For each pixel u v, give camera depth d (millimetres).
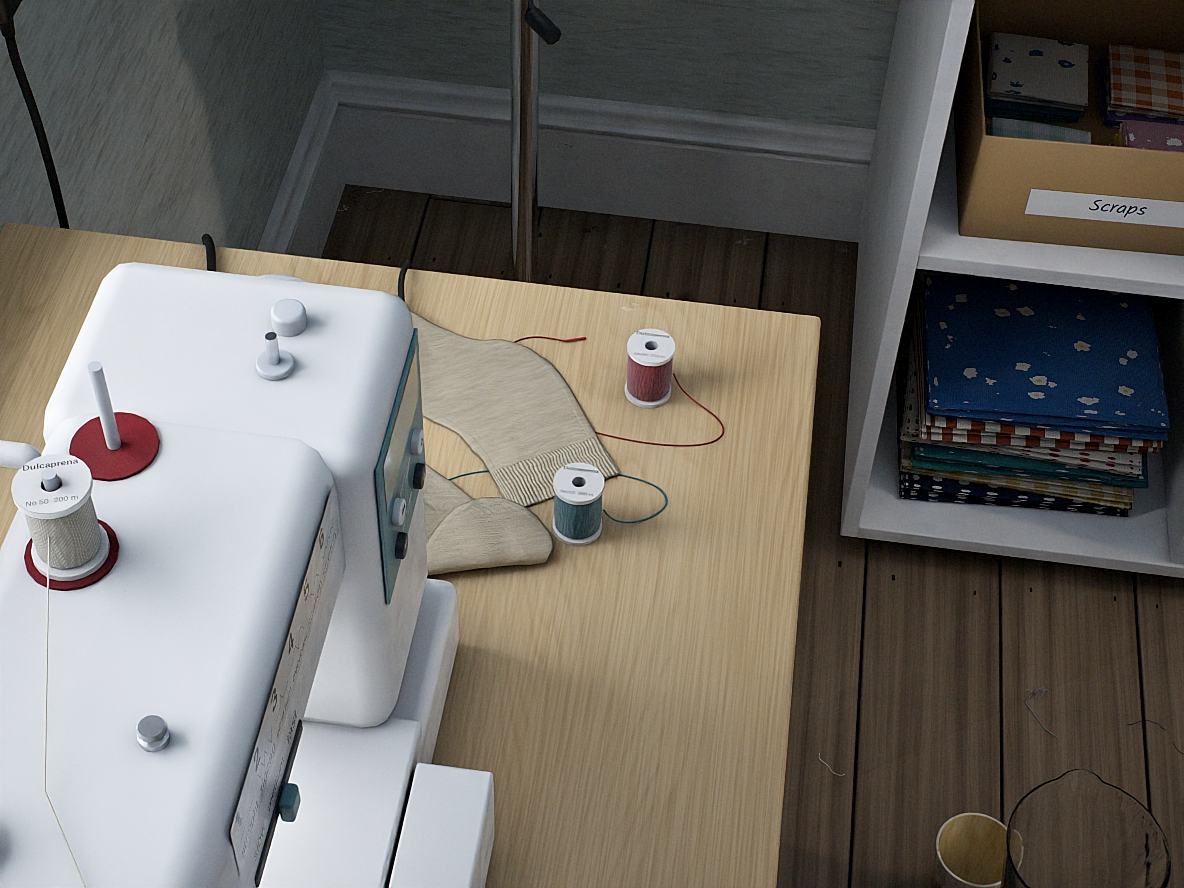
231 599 755
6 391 1222
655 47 2260
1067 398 1949
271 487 793
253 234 2113
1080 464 1976
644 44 2259
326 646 911
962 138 1782
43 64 1436
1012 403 1943
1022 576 2077
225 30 1906
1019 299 2043
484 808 944
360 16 2285
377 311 864
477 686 1083
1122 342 2005
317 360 842
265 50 2068
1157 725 1954
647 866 1011
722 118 2316
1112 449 1966
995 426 1958
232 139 1981
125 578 760
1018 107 1843
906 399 2038
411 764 960
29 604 750
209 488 792
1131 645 2020
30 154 1432
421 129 2380
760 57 2250
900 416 2115
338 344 849
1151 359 1991
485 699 1078
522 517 1159
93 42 1537
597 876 1006
